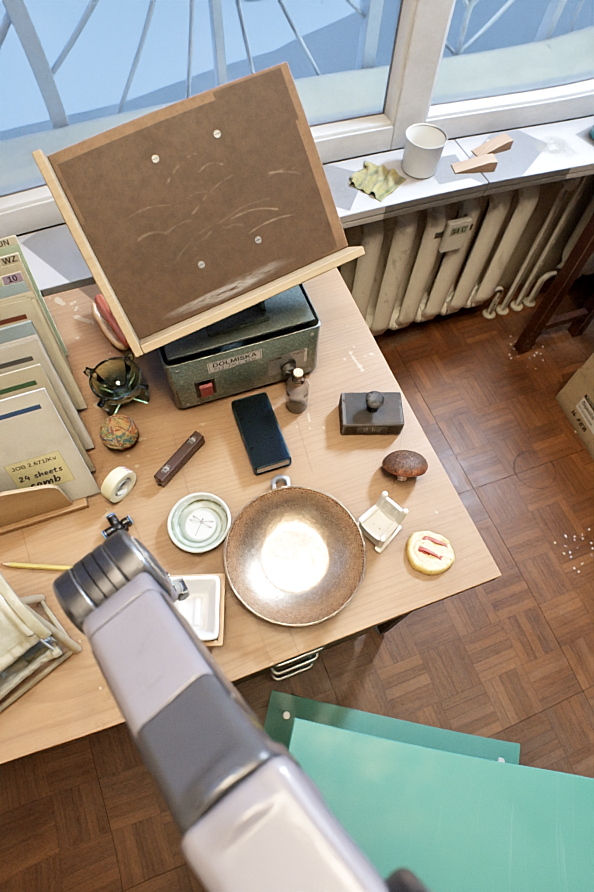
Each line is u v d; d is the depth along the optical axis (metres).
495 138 1.268
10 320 0.770
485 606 1.514
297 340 0.869
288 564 0.818
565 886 0.666
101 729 0.714
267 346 0.854
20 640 0.638
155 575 0.358
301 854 0.199
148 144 0.701
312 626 0.781
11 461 0.755
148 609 0.312
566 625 1.496
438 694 1.409
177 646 0.285
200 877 0.201
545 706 1.400
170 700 0.262
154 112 0.690
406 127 1.220
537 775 0.719
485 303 2.005
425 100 1.172
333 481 0.884
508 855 0.676
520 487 1.678
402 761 0.725
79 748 1.323
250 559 0.813
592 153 1.297
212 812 0.210
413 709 1.391
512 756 1.333
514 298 2.020
